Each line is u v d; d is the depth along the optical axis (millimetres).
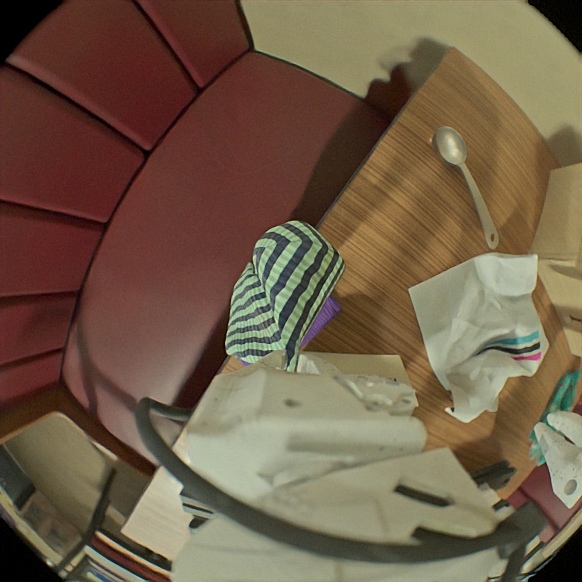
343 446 55
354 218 212
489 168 207
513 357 196
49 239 307
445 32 168
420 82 316
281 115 453
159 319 495
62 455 1080
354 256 215
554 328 231
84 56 132
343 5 211
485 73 188
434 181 209
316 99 450
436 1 112
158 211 470
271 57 459
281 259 144
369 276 217
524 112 194
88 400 516
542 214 211
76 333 494
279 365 120
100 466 1078
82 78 166
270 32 357
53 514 1067
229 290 491
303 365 141
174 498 246
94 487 1114
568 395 219
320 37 325
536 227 215
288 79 442
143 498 248
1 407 227
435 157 206
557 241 172
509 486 273
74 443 1058
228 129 454
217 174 465
